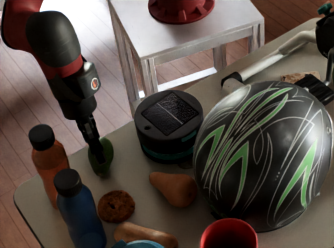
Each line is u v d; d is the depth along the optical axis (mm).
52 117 2552
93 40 2858
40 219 1310
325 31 1300
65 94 1239
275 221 1161
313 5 2875
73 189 1091
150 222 1279
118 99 2582
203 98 1501
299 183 1098
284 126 1084
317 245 1200
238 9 1904
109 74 2690
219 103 1177
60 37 1179
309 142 1093
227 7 1916
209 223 1262
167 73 2657
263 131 1082
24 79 2728
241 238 1173
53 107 2590
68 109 1269
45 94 2649
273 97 1115
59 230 1286
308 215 1249
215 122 1136
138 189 1338
